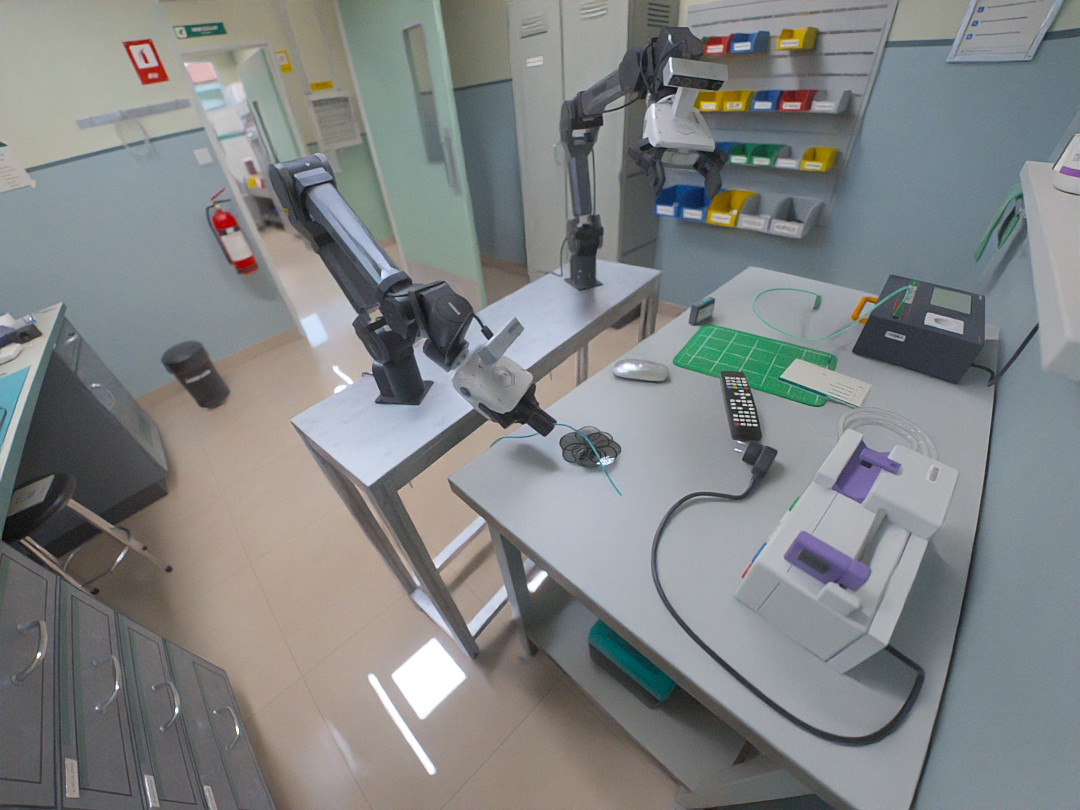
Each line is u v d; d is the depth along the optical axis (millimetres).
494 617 1200
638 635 431
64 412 1440
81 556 1617
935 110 1341
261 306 2798
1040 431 456
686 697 879
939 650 377
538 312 1011
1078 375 181
